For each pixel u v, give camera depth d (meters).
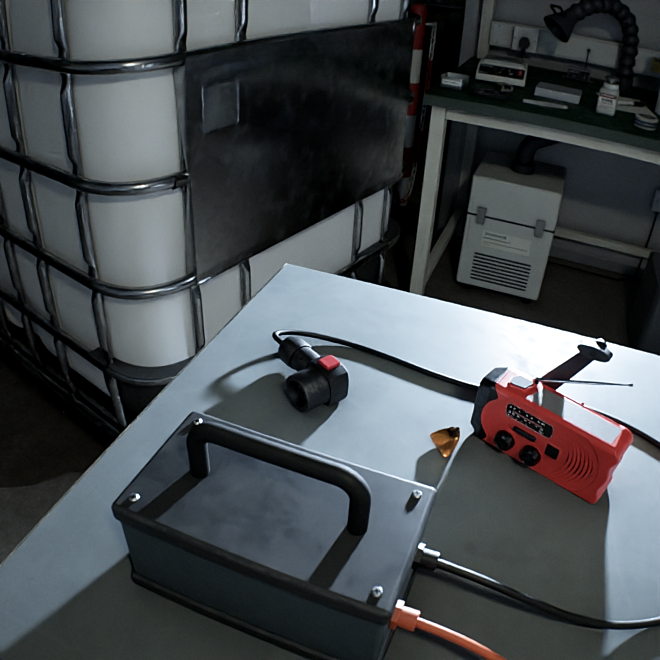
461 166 2.469
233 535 0.331
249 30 1.086
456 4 6.226
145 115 0.997
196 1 0.965
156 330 1.234
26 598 0.368
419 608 0.385
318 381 0.525
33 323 1.558
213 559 0.326
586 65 1.998
